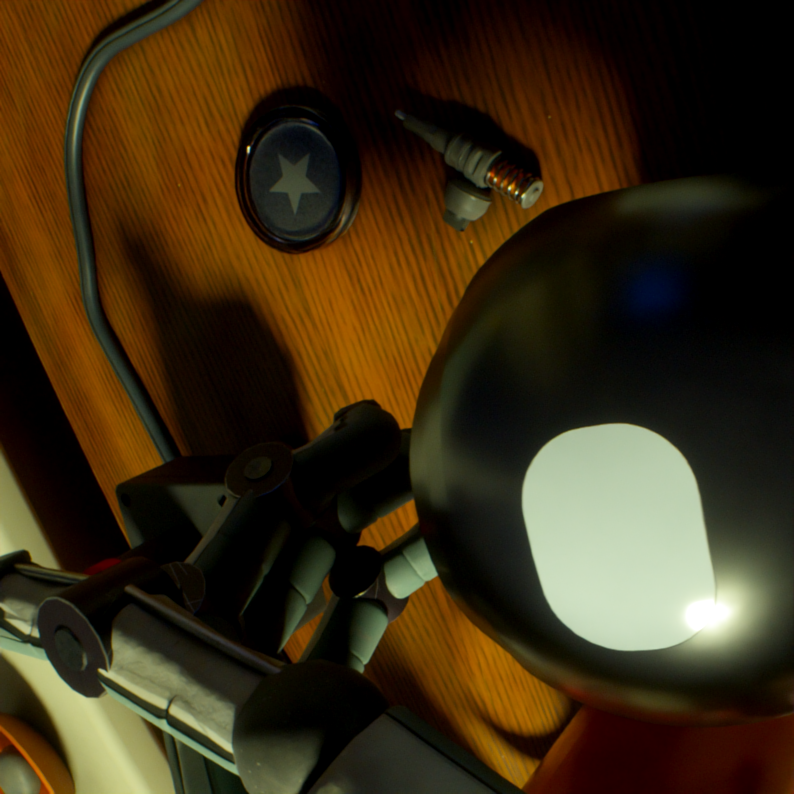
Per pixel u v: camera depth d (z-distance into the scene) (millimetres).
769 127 197
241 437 309
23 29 256
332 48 225
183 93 248
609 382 94
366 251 254
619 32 198
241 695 111
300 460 160
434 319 258
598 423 95
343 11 218
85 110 261
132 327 303
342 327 271
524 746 329
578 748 239
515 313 101
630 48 199
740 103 197
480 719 330
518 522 104
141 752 348
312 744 106
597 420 95
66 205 287
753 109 197
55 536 361
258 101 241
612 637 107
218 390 302
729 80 195
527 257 104
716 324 92
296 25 225
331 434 162
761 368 92
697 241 95
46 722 351
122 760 341
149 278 289
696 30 191
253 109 243
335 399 285
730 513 95
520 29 205
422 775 106
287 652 354
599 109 210
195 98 248
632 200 101
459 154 218
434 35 214
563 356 97
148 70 248
